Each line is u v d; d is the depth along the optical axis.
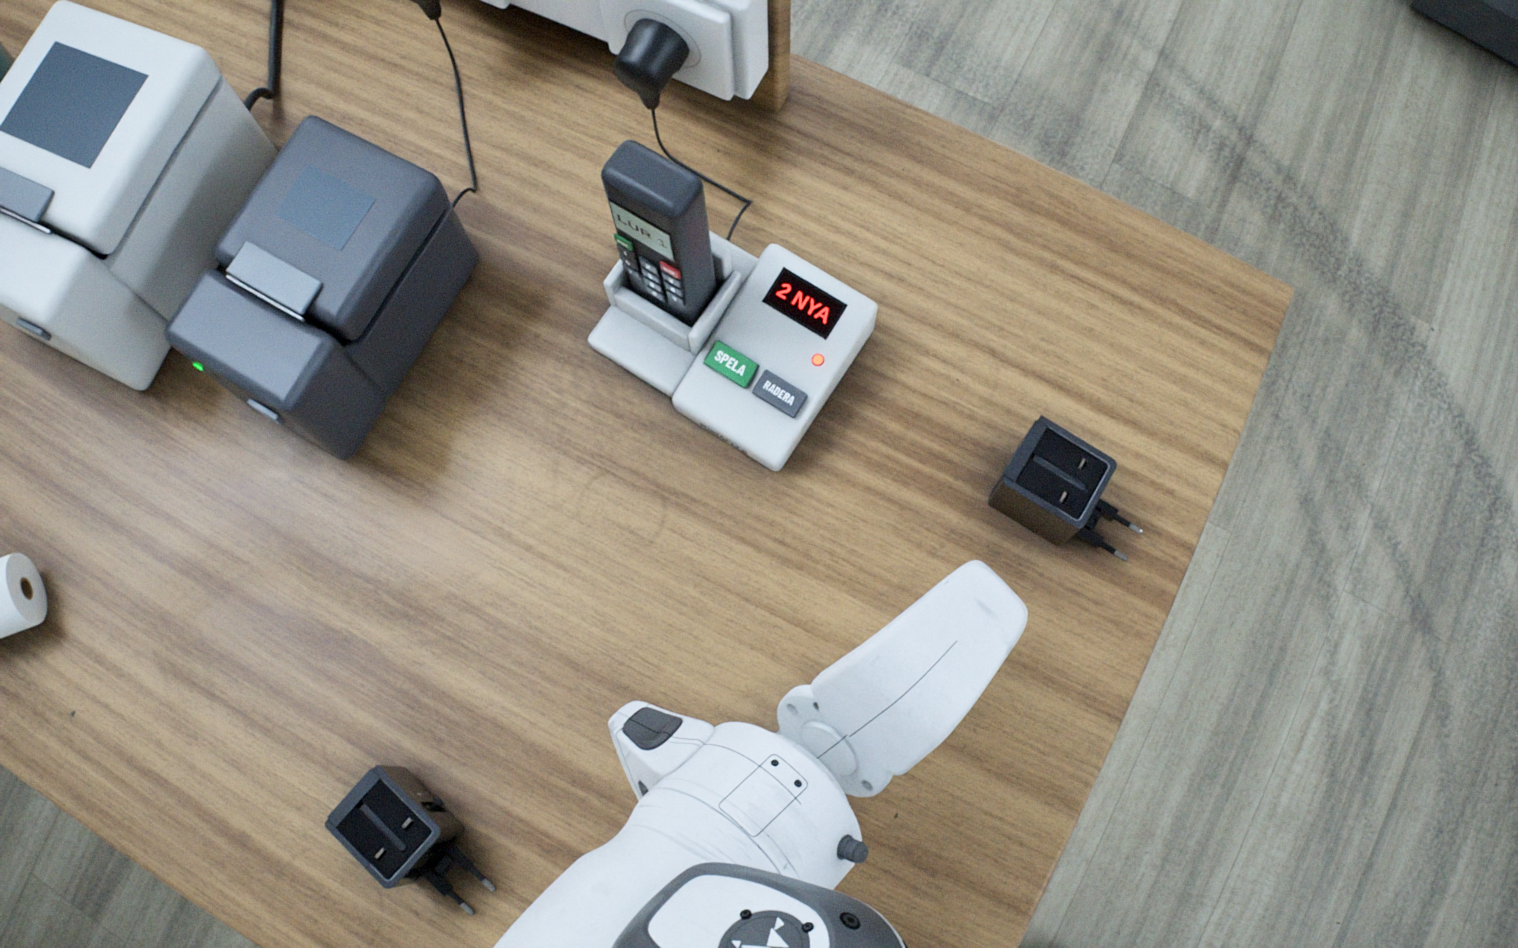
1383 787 1.581
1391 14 1.895
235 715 0.693
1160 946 1.532
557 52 0.803
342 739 0.690
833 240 0.768
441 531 0.721
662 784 0.519
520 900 0.669
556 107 0.792
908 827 0.680
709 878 0.444
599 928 0.451
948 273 0.763
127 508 0.724
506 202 0.775
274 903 0.666
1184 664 1.626
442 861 0.663
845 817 0.515
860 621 0.709
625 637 0.707
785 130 0.788
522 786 0.685
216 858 0.671
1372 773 1.586
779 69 0.741
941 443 0.736
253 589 0.712
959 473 0.731
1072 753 0.690
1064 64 1.856
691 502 0.726
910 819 0.681
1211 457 0.734
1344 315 1.754
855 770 0.569
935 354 0.750
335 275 0.639
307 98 0.796
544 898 0.476
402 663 0.702
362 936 0.662
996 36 1.867
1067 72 1.852
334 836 0.626
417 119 0.791
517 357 0.749
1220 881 1.553
